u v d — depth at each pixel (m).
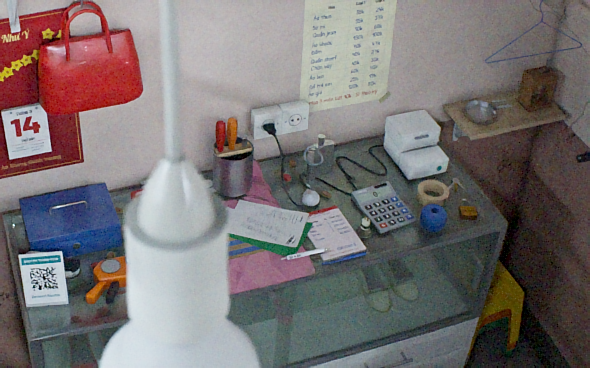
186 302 0.361
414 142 2.577
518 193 3.113
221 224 0.354
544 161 2.919
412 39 2.560
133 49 2.271
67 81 2.258
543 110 2.691
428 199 2.456
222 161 2.511
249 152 2.578
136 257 0.357
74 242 2.397
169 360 0.388
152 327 0.374
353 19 2.467
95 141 2.520
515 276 3.244
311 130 2.682
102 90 2.293
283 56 2.492
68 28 2.183
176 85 0.318
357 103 2.660
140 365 0.395
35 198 2.498
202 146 2.621
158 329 0.373
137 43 2.358
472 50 2.640
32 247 2.375
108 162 2.576
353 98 2.644
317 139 2.710
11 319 2.872
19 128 2.417
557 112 2.678
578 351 2.857
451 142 2.861
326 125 2.684
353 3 2.434
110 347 0.424
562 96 2.734
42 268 2.234
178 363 0.387
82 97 2.291
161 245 0.347
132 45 2.266
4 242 2.667
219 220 0.356
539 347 3.127
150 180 0.349
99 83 2.281
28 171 2.527
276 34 2.441
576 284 2.827
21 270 2.234
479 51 2.649
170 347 0.385
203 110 2.542
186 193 0.341
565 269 2.886
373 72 2.601
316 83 2.577
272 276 2.313
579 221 2.758
